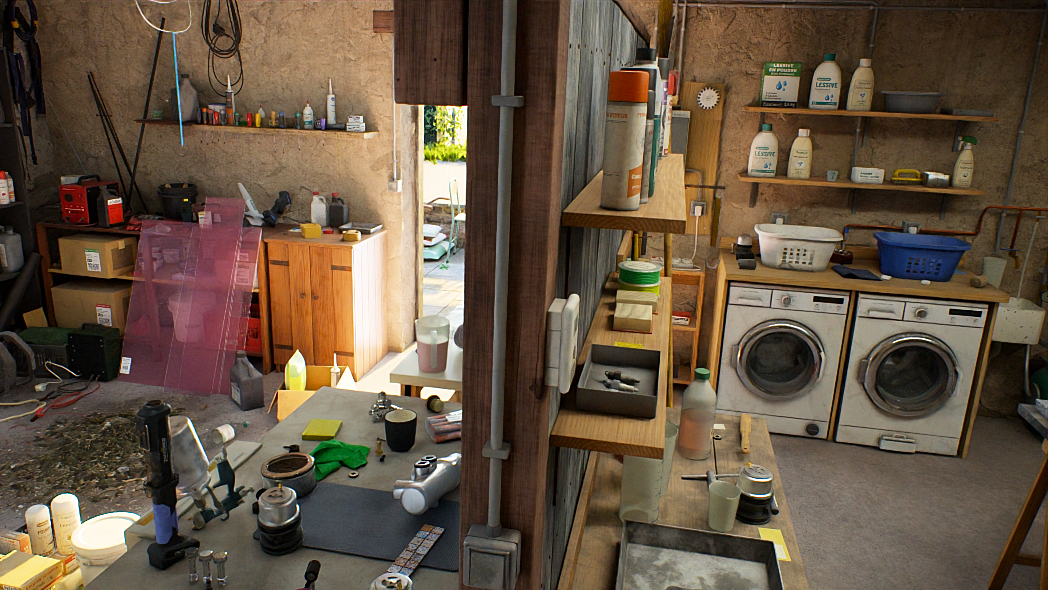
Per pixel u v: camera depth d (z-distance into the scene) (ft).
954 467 12.695
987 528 10.932
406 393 8.154
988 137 13.480
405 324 17.103
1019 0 12.847
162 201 16.161
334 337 15.048
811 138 14.077
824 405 13.288
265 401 14.243
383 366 16.172
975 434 13.968
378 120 15.707
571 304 3.166
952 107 13.469
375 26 15.165
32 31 16.088
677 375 15.048
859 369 12.936
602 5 4.351
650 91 3.598
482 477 3.375
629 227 3.394
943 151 13.693
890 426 13.081
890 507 11.392
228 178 16.765
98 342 14.584
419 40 2.944
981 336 12.393
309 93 15.851
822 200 14.319
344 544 5.280
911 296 12.535
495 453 3.236
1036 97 13.169
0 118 14.901
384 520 5.582
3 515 10.362
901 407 12.825
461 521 3.459
